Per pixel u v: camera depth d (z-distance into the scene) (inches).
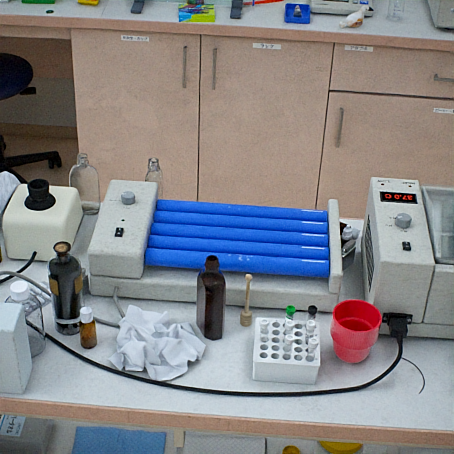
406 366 56.51
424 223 58.02
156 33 102.18
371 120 107.14
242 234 61.81
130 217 61.55
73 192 64.86
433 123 106.75
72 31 102.70
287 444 80.87
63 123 141.21
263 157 111.44
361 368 56.25
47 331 57.98
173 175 114.04
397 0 108.27
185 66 103.03
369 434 52.49
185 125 109.42
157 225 62.14
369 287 59.04
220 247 60.63
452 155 109.27
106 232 60.04
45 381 54.31
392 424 52.46
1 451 78.25
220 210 64.24
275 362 53.92
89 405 52.88
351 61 102.60
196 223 63.11
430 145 108.64
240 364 56.20
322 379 55.35
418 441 52.61
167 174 114.01
